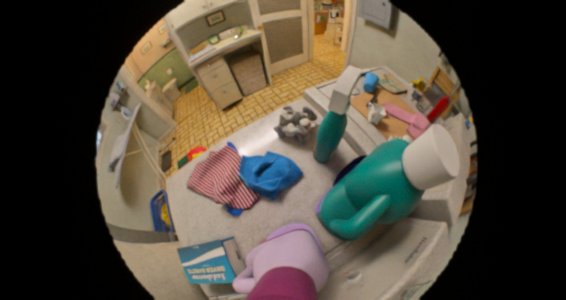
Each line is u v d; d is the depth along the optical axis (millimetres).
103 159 413
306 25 1389
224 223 337
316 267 120
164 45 1249
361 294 140
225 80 1357
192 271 220
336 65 2035
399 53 700
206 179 393
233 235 322
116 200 531
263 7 913
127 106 869
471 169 145
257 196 351
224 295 246
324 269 127
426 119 375
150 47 968
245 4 823
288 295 58
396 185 125
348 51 1239
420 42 372
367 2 398
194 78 2504
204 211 355
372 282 154
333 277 236
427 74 563
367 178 155
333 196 228
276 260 124
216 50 961
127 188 785
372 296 119
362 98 459
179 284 201
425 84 630
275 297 58
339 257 273
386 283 127
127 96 768
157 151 1644
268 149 412
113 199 483
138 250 176
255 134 440
